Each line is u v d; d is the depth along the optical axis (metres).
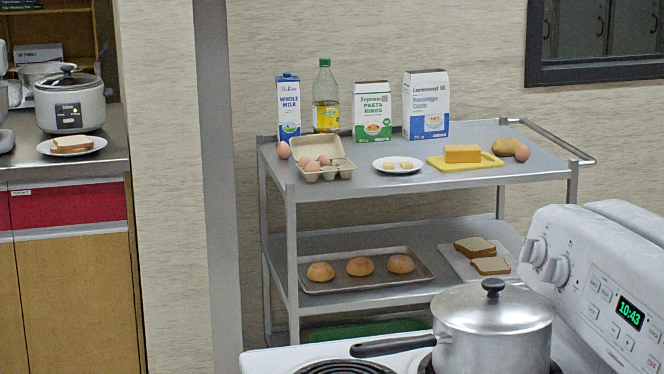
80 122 3.145
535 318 1.550
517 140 3.013
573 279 1.616
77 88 3.127
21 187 2.901
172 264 3.038
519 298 1.599
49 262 2.987
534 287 1.735
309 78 3.238
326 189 2.728
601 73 3.454
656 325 1.384
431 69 3.207
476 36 3.323
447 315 1.571
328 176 2.794
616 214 1.704
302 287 2.938
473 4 3.287
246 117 3.229
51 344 3.067
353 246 3.248
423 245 3.247
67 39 6.930
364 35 3.236
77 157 2.942
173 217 2.993
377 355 1.474
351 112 3.305
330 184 2.770
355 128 3.156
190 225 3.013
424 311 3.526
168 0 2.799
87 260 3.012
